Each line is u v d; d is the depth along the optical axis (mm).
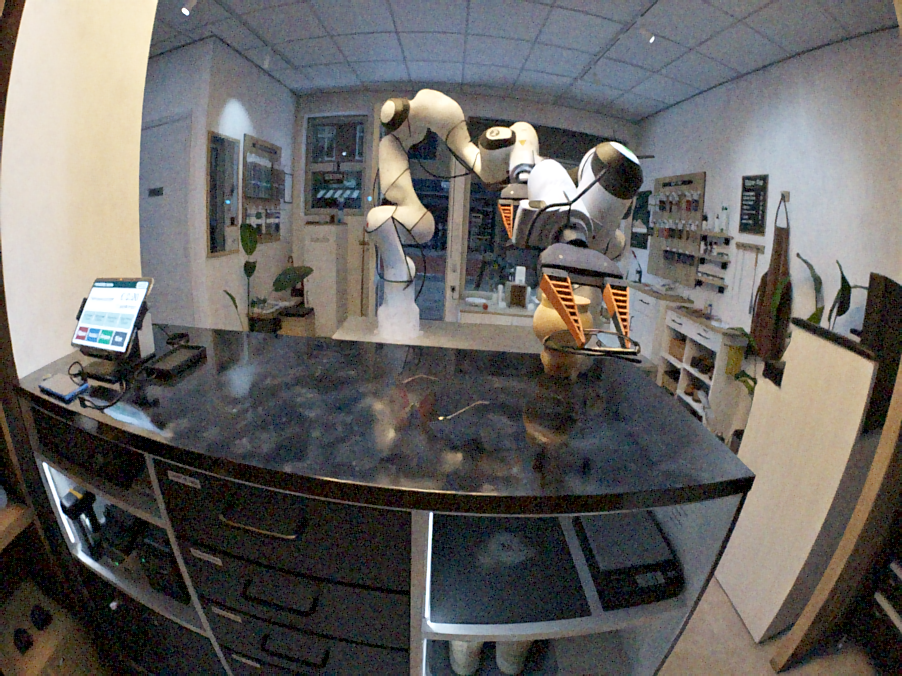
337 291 4171
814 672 592
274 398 610
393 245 1162
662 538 616
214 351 788
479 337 1323
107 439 448
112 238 800
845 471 664
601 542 627
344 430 540
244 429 506
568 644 721
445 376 763
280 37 2489
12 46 287
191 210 2556
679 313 2708
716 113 2405
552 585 590
